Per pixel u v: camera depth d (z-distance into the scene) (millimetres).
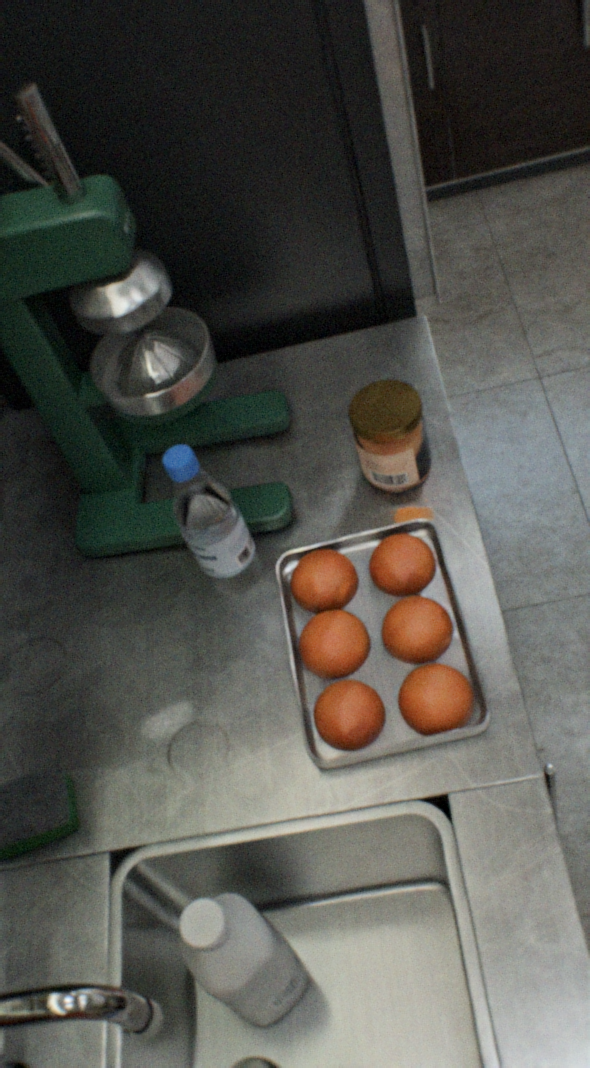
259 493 1147
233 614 1096
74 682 1092
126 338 1098
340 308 1314
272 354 1317
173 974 1030
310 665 1017
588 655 1935
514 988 822
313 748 978
